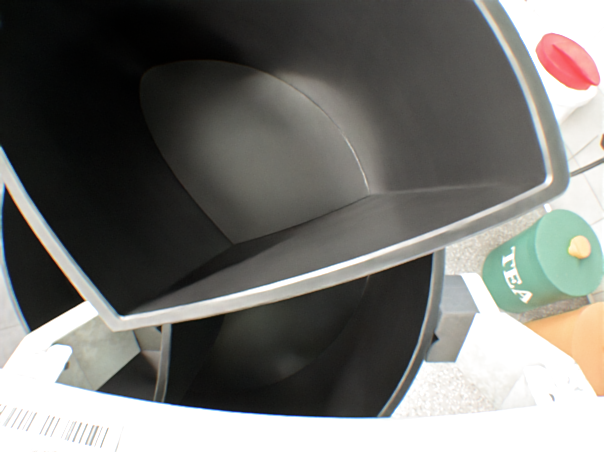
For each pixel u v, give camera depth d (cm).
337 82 10.3
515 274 40.8
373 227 6.1
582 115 41.8
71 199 6.4
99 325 7.5
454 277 8.8
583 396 5.4
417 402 42.4
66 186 6.5
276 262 6.4
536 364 6.3
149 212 9.6
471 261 49.7
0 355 120.9
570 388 5.6
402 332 9.3
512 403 6.2
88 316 7.3
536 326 41.7
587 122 41.3
